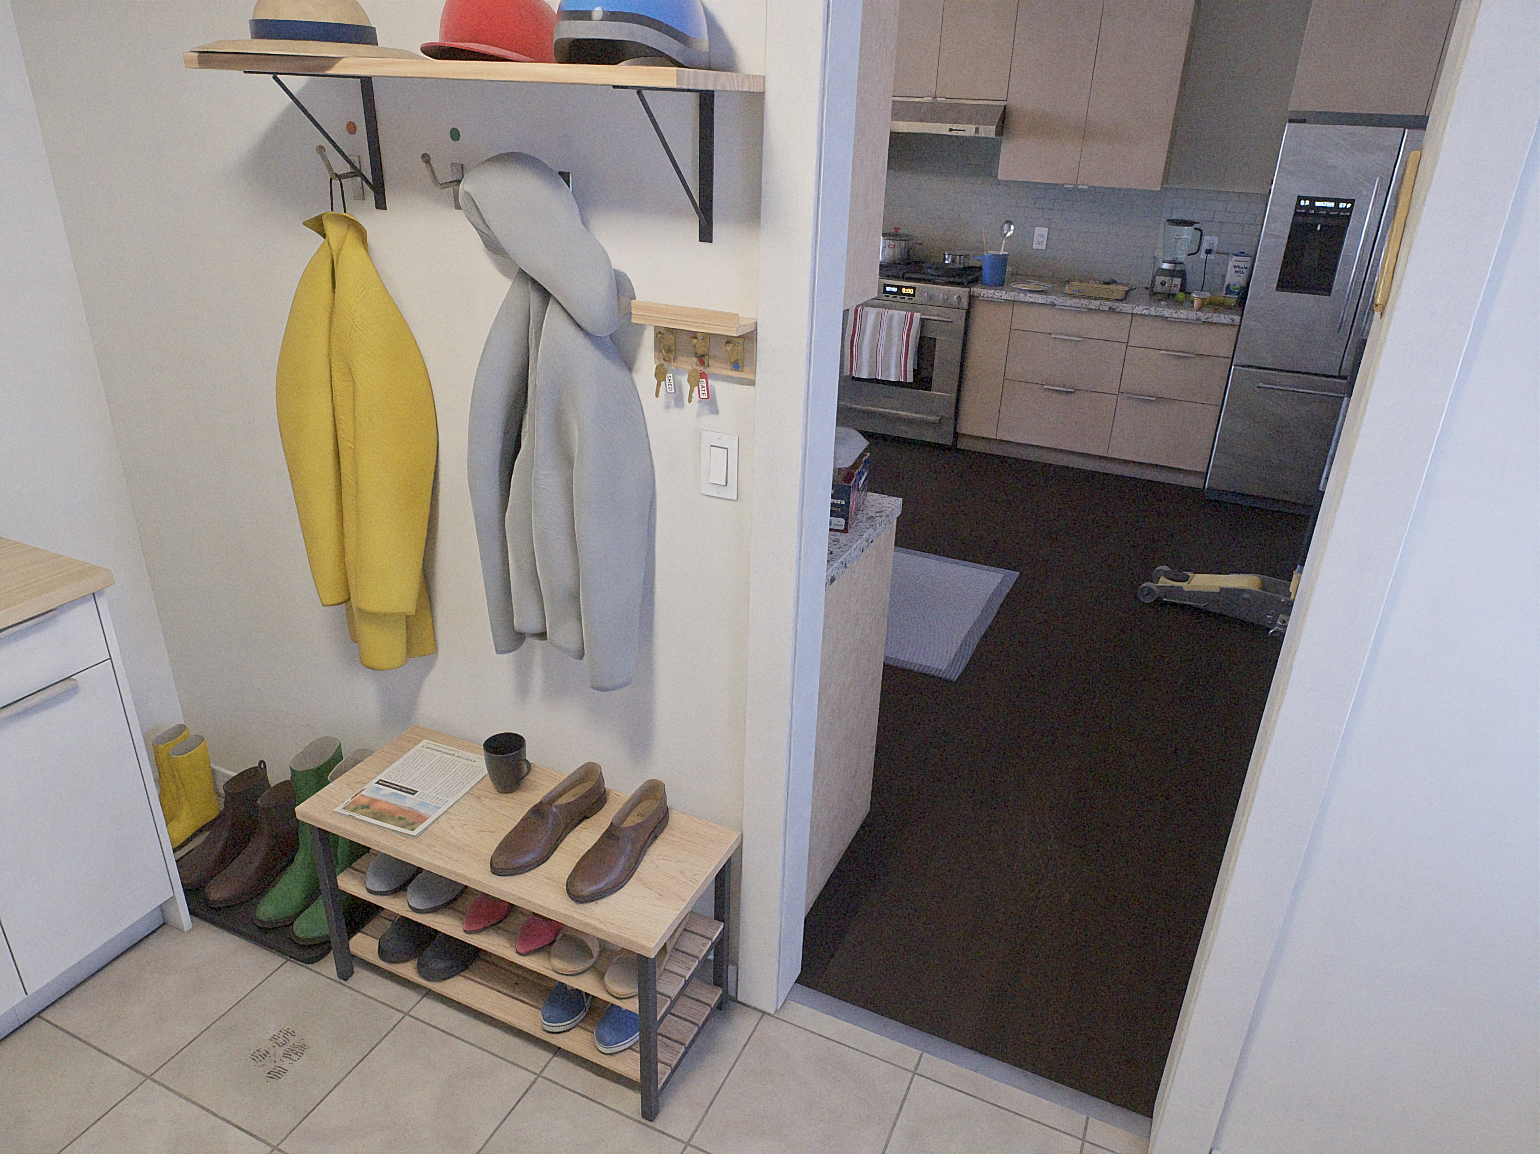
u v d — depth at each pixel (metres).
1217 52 5.100
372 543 1.959
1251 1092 1.768
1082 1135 1.949
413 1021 2.127
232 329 2.115
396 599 2.012
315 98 1.814
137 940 2.294
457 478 2.008
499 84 1.654
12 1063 2.001
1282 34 4.965
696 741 2.002
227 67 1.529
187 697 2.691
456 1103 1.959
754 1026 2.149
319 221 1.828
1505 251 1.193
